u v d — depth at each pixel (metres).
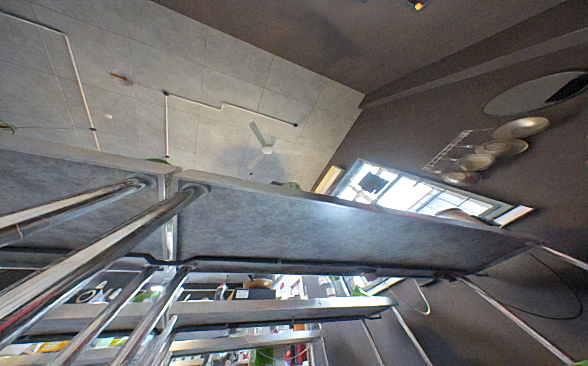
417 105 1.669
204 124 2.741
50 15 1.822
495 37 1.073
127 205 0.301
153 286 0.852
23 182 0.250
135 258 0.411
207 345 1.211
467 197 1.034
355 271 0.616
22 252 0.330
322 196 0.363
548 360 0.583
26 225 0.131
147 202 0.302
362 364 1.196
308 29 1.561
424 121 1.507
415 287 1.063
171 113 2.580
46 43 1.953
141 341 0.281
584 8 0.746
